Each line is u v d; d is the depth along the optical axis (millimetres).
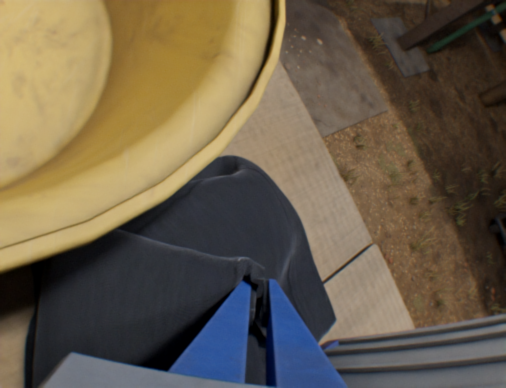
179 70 163
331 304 247
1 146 172
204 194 185
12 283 162
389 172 1608
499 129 2496
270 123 272
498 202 2144
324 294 246
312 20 1644
